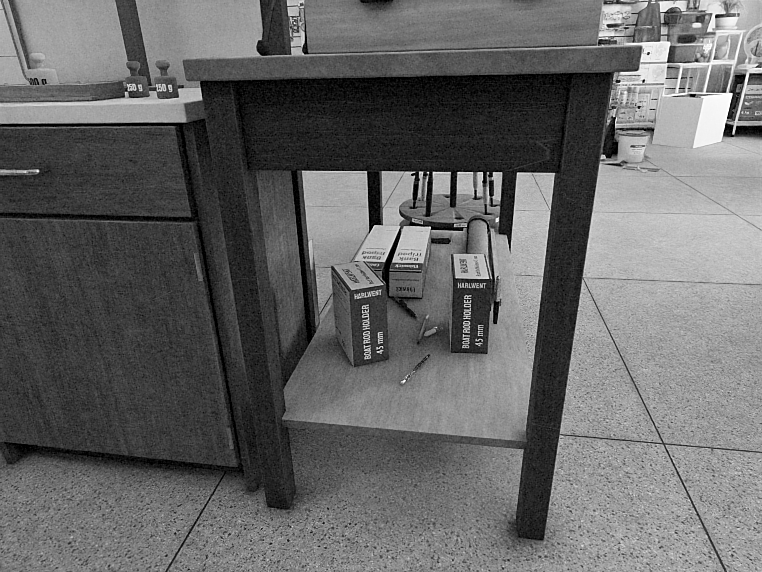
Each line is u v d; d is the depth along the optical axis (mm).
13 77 1260
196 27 1156
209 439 1034
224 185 784
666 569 914
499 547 964
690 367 1492
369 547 971
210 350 941
